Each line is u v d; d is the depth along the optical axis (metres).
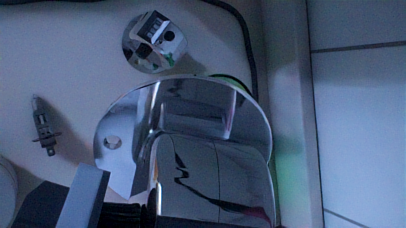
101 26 0.360
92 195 0.078
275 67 0.410
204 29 0.398
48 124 0.337
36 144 0.346
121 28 0.367
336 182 0.377
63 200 0.079
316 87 0.382
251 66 0.415
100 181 0.081
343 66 0.346
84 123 0.360
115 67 0.367
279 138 0.423
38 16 0.340
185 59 0.393
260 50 0.423
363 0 0.315
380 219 0.334
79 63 0.355
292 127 0.399
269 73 0.422
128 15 0.369
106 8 0.361
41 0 0.336
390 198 0.321
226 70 0.410
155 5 0.378
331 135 0.373
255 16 0.418
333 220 0.389
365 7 0.315
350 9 0.329
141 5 0.373
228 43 0.409
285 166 0.421
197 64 0.398
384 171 0.322
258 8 0.419
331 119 0.370
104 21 0.361
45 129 0.348
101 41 0.361
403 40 0.288
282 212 0.440
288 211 0.428
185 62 0.393
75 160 0.360
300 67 0.378
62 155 0.355
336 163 0.373
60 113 0.352
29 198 0.076
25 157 0.344
